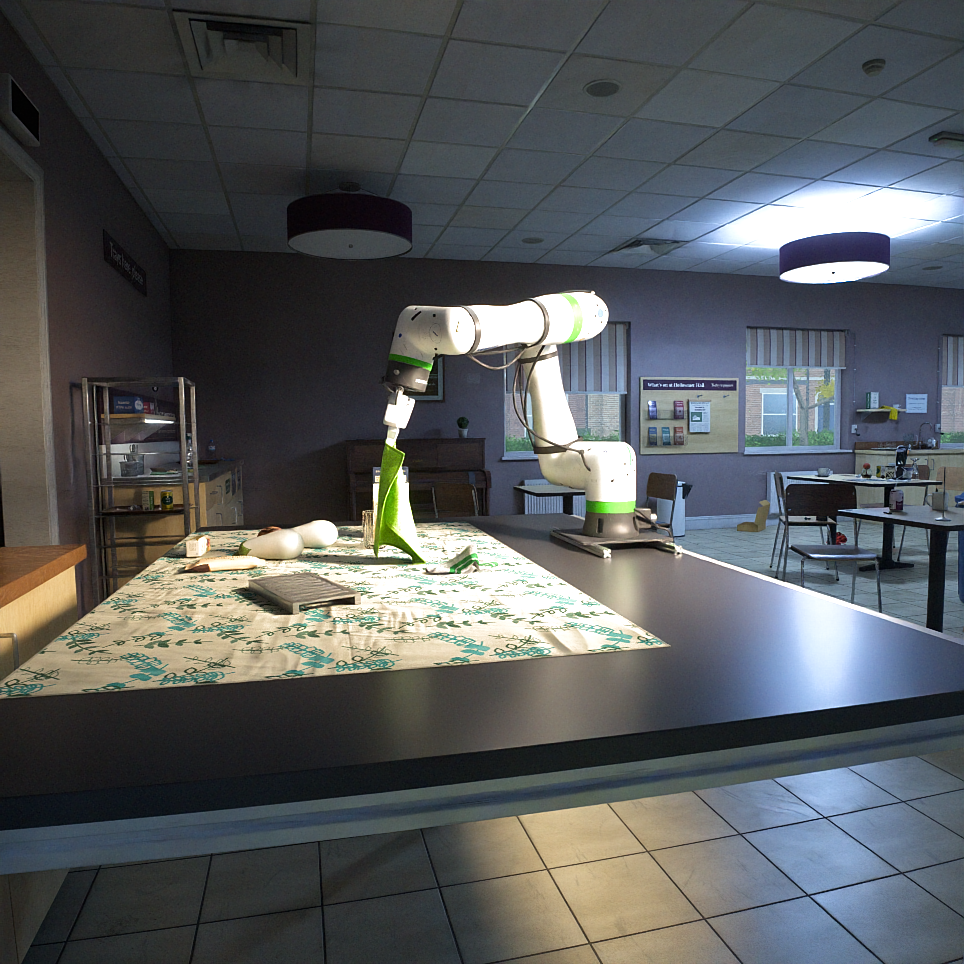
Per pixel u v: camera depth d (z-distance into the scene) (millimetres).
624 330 8053
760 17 3036
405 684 885
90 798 618
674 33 3177
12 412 3314
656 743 736
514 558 1748
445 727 754
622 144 4465
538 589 1403
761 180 5123
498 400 7711
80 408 3942
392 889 1833
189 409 6951
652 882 1844
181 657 995
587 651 1005
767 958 1554
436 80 3608
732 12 3004
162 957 1577
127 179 4903
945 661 927
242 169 4787
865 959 1536
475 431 7672
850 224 6235
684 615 1193
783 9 2972
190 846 650
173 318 6858
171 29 3069
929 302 9034
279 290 7083
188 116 3948
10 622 1462
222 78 3541
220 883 1856
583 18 3058
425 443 7223
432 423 7552
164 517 4335
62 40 3110
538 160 4731
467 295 7551
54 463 3437
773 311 8469
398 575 1558
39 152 3340
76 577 3779
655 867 1909
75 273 3894
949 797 2216
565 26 3121
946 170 4868
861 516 3638
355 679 905
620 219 6099
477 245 6918
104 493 4258
